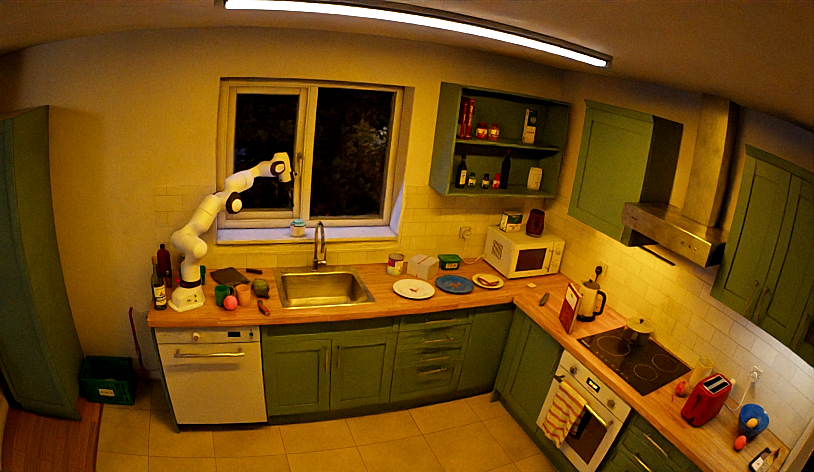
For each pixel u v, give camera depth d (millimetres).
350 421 2771
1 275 1600
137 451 2066
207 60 2257
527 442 2666
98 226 2309
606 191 2393
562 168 3204
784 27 367
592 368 2089
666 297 2269
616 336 2354
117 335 2567
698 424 1510
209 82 2307
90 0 904
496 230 3155
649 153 2065
